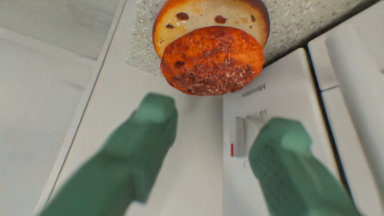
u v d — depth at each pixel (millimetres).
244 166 152
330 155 98
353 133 90
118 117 322
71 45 1479
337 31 73
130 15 414
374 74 61
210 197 372
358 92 61
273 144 64
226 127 192
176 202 329
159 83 396
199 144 401
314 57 120
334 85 105
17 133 1223
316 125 107
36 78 1379
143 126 63
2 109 1224
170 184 334
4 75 1289
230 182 163
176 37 132
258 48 122
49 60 1467
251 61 128
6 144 1180
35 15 1208
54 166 249
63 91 1445
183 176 354
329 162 97
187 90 184
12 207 1107
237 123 134
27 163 1201
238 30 116
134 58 191
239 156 124
